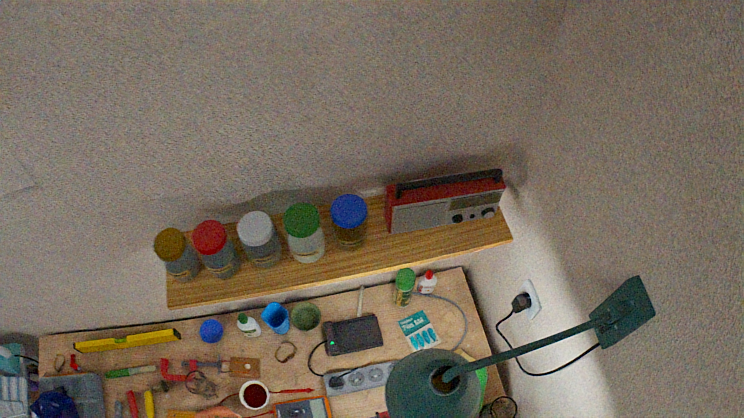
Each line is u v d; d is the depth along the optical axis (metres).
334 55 0.626
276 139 0.736
